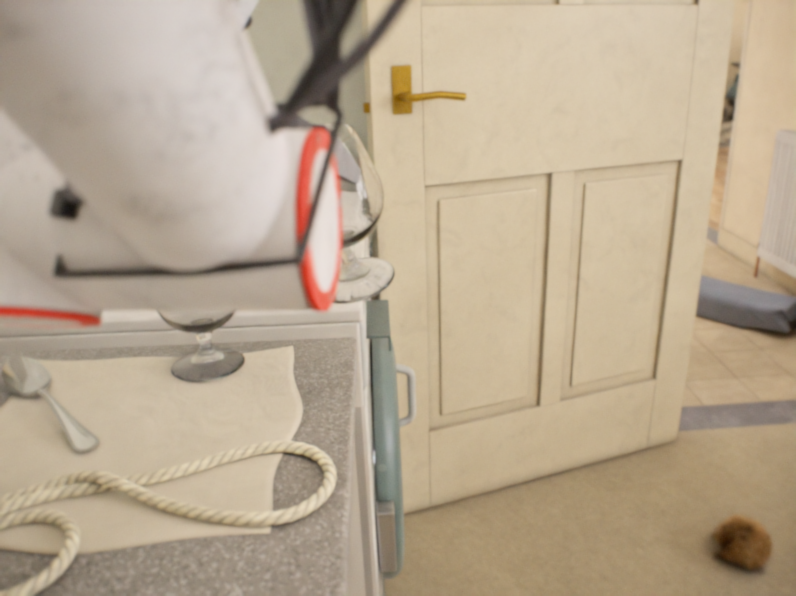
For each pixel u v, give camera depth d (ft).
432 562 5.082
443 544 5.261
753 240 10.903
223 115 0.641
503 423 5.601
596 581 4.832
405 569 5.023
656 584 4.774
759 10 10.296
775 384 7.379
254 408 2.051
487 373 5.387
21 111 0.549
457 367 5.267
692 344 8.399
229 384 2.199
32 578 1.364
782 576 4.768
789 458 6.097
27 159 0.883
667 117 5.110
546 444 5.852
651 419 6.201
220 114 0.636
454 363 5.244
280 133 0.796
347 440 1.878
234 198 0.732
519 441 5.732
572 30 4.598
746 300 8.670
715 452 6.246
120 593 1.364
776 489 5.694
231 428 1.949
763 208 10.556
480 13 4.340
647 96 4.985
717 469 6.002
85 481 1.663
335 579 1.392
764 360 7.922
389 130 4.406
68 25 0.469
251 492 1.662
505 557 5.102
